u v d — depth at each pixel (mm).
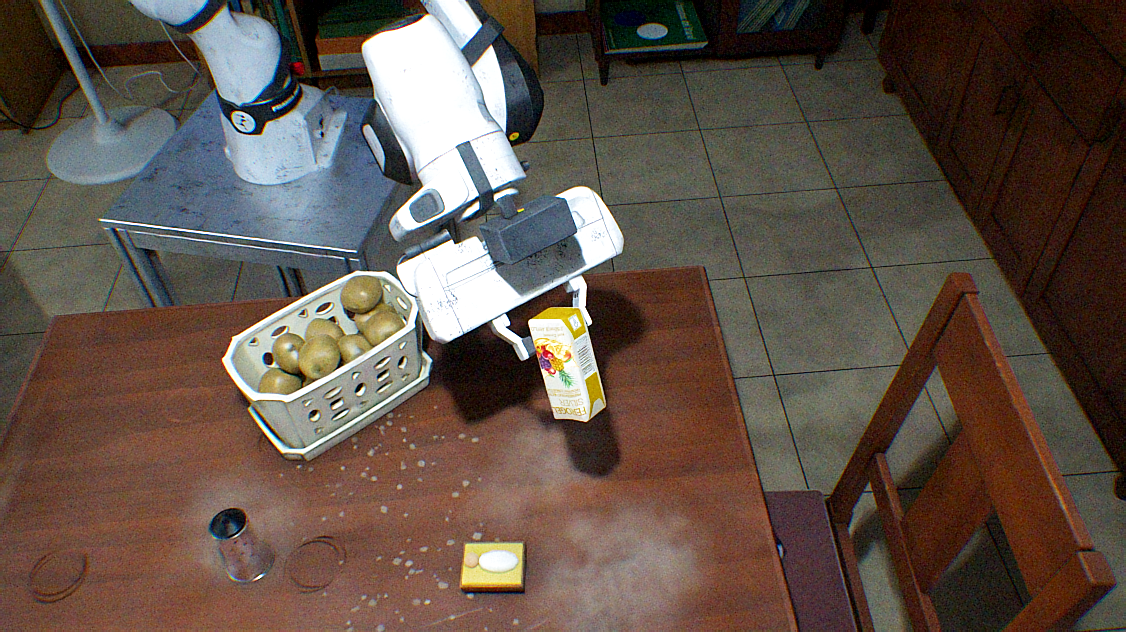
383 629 909
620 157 2700
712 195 2560
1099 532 1791
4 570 972
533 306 1214
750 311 2243
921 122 2548
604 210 842
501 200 744
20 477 1055
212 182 1448
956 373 1004
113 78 3126
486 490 1017
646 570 942
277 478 1039
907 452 1939
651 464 1033
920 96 2555
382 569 955
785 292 2284
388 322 1040
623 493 1008
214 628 917
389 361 1041
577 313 815
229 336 1198
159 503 1022
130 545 987
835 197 2533
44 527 1007
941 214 2466
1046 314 1989
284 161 1422
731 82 2956
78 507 1023
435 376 1136
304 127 1410
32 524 1010
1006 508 896
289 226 1364
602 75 2942
